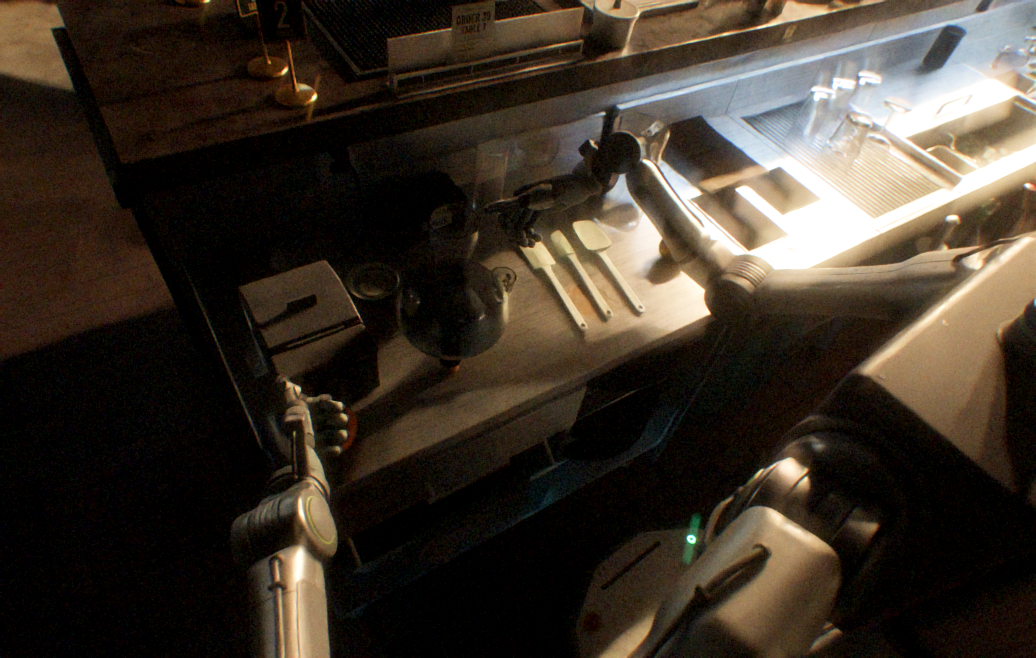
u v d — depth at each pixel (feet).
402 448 3.098
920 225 5.091
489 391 3.370
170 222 3.464
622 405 4.915
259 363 3.299
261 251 3.811
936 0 5.423
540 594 5.241
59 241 7.033
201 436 5.764
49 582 4.853
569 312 3.764
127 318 6.488
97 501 5.281
